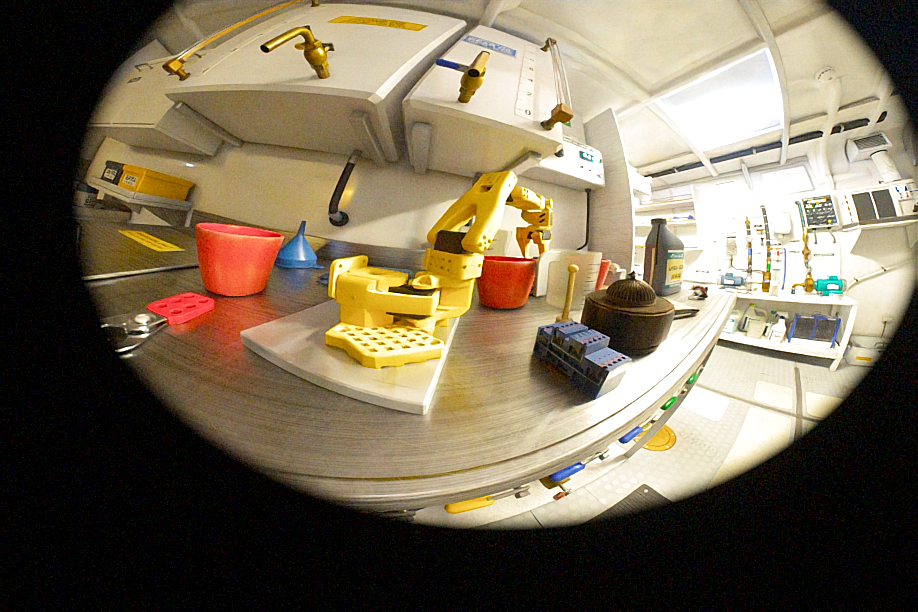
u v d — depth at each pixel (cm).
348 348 7.3
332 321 10.6
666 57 37.9
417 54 23.6
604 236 64.6
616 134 68.0
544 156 35.5
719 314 13.8
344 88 17.7
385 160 41.7
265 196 30.5
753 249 80.3
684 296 26.4
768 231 69.9
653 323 11.1
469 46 29.2
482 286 24.8
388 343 8.7
